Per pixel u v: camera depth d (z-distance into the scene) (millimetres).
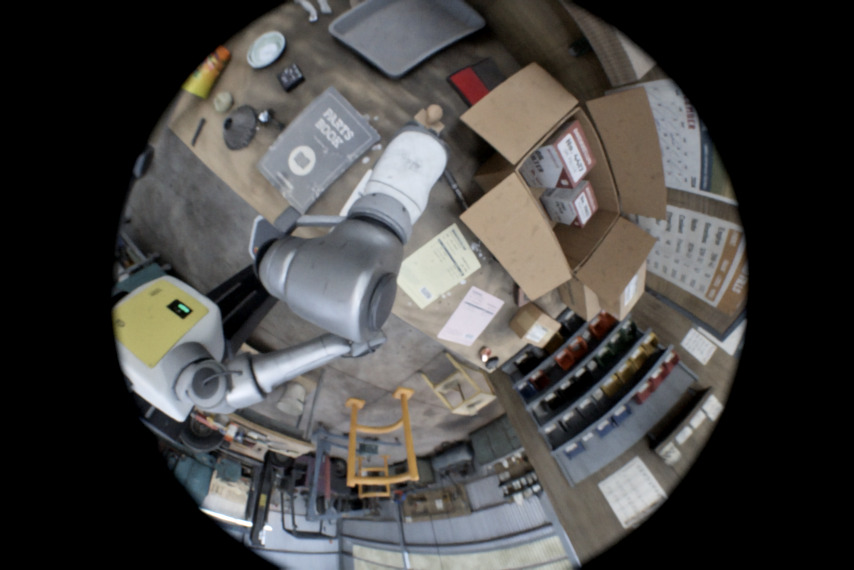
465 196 406
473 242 465
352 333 116
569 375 1266
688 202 155
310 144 270
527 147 224
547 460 1065
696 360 541
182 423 157
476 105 209
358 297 109
